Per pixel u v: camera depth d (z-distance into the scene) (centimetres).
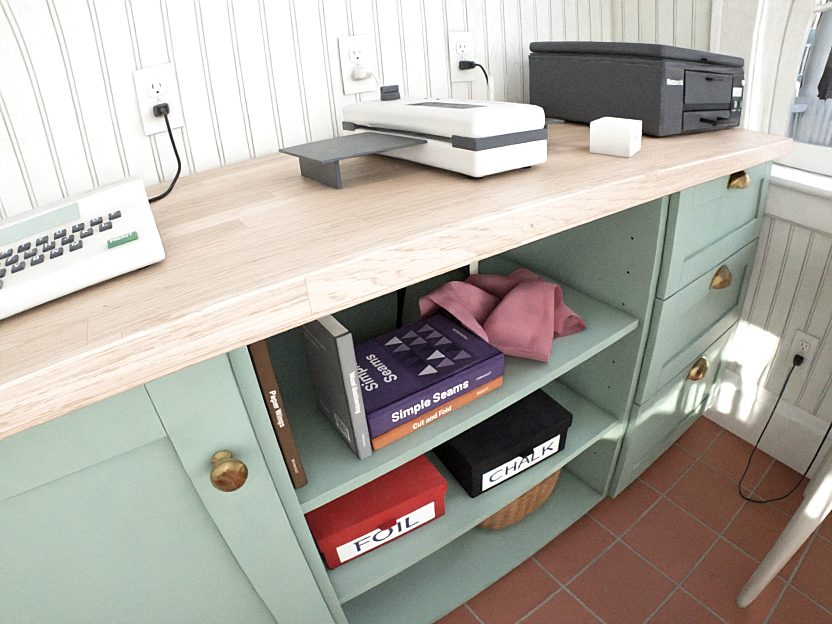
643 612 85.4
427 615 82.4
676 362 91.7
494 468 78.1
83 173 66.5
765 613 78.5
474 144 49.1
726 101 83.4
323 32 79.5
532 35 104.8
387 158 67.3
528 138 52.6
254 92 77.6
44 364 25.6
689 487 113.2
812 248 92.4
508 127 50.3
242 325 32.2
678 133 76.4
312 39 79.0
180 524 40.8
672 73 68.9
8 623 33.6
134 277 36.6
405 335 71.3
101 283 36.4
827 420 99.0
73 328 29.6
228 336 31.9
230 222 46.9
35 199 63.3
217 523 42.3
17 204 61.7
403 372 63.4
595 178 51.1
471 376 63.1
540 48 87.5
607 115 81.0
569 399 99.0
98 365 27.2
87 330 29.1
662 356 85.4
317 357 57.4
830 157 90.2
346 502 69.8
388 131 64.8
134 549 38.7
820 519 62.3
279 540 47.7
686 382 101.3
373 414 56.8
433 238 38.5
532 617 89.6
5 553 31.3
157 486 38.0
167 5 62.9
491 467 77.0
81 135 64.1
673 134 75.7
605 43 74.8
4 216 61.0
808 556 87.1
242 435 40.2
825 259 90.3
